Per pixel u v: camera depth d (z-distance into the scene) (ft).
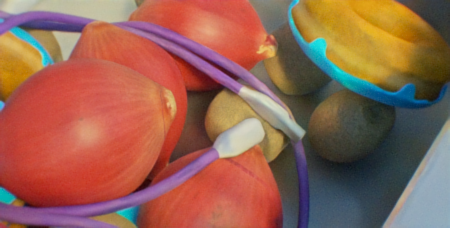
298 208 1.443
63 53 1.744
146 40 1.446
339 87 1.656
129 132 1.121
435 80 1.361
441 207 0.796
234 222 1.169
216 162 1.217
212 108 1.463
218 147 1.196
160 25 1.510
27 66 1.380
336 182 1.483
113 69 1.162
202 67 1.456
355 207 1.442
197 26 1.491
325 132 1.424
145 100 1.155
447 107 1.594
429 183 0.817
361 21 1.347
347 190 1.469
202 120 1.600
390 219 0.794
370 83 1.341
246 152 1.242
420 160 1.511
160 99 1.175
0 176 1.154
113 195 1.150
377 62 1.323
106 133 1.101
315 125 1.456
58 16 1.448
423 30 1.478
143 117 1.143
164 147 1.429
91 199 1.135
